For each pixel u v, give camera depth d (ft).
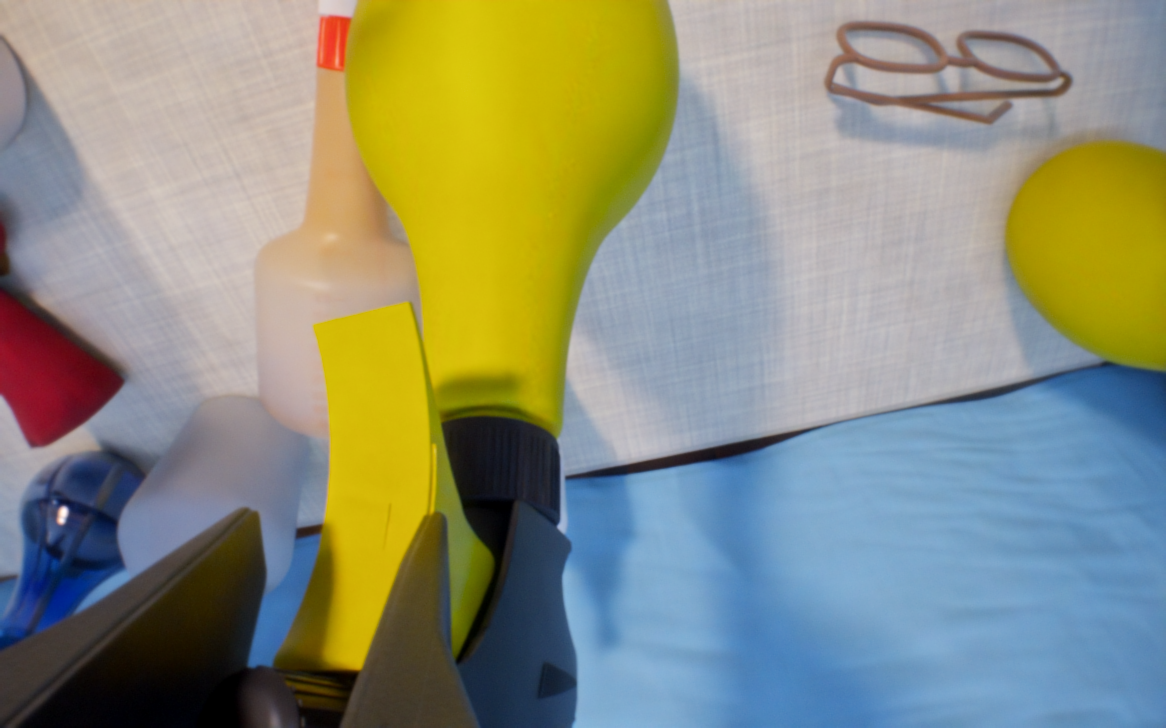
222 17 0.939
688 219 1.223
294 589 1.606
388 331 0.353
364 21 0.594
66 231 1.131
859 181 1.197
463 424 0.444
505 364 0.465
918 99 1.020
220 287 1.237
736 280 1.318
